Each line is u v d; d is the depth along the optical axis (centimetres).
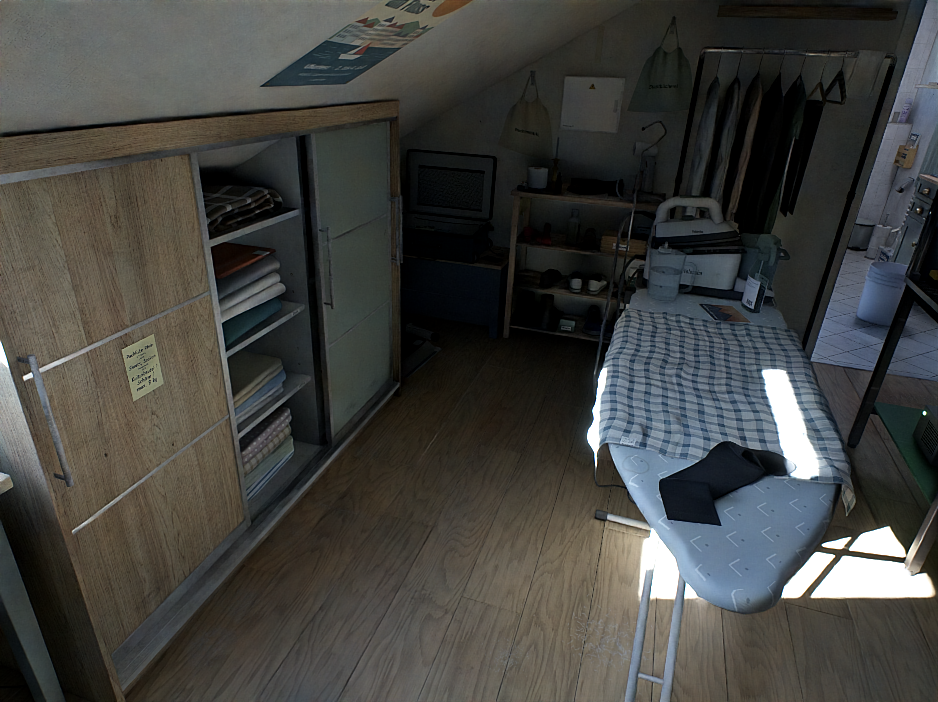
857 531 219.1
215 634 169.0
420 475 237.8
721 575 79.8
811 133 275.2
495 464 246.4
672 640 147.1
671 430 111.1
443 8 149.2
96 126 116.5
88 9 77.5
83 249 121.4
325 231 198.2
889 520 225.3
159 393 147.9
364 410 259.2
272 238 206.5
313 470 224.4
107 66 95.0
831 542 213.3
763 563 82.1
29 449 114.0
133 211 131.4
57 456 123.8
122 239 129.9
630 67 313.2
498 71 297.1
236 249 192.7
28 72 85.3
